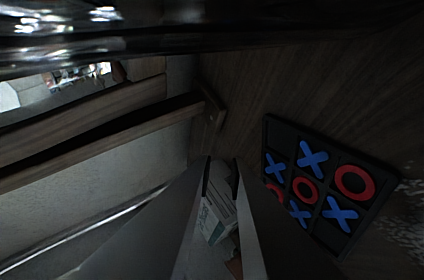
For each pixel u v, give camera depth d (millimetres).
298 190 212
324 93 146
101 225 689
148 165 553
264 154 243
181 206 60
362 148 133
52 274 576
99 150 259
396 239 134
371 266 161
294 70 163
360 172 136
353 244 163
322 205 187
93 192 501
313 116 165
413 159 108
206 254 674
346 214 160
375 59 105
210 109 303
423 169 106
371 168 126
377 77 108
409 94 98
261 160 253
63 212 495
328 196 174
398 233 131
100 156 400
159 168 608
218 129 322
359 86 119
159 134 460
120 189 577
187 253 58
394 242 136
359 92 121
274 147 228
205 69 299
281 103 193
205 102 309
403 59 95
